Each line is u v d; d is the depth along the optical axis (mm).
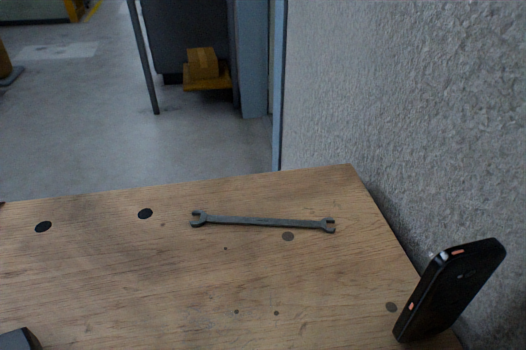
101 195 446
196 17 2421
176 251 378
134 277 352
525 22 235
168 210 426
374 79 457
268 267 362
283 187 460
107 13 4263
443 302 254
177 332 308
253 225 408
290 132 993
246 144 2086
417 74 362
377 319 319
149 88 2224
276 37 981
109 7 4480
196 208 429
